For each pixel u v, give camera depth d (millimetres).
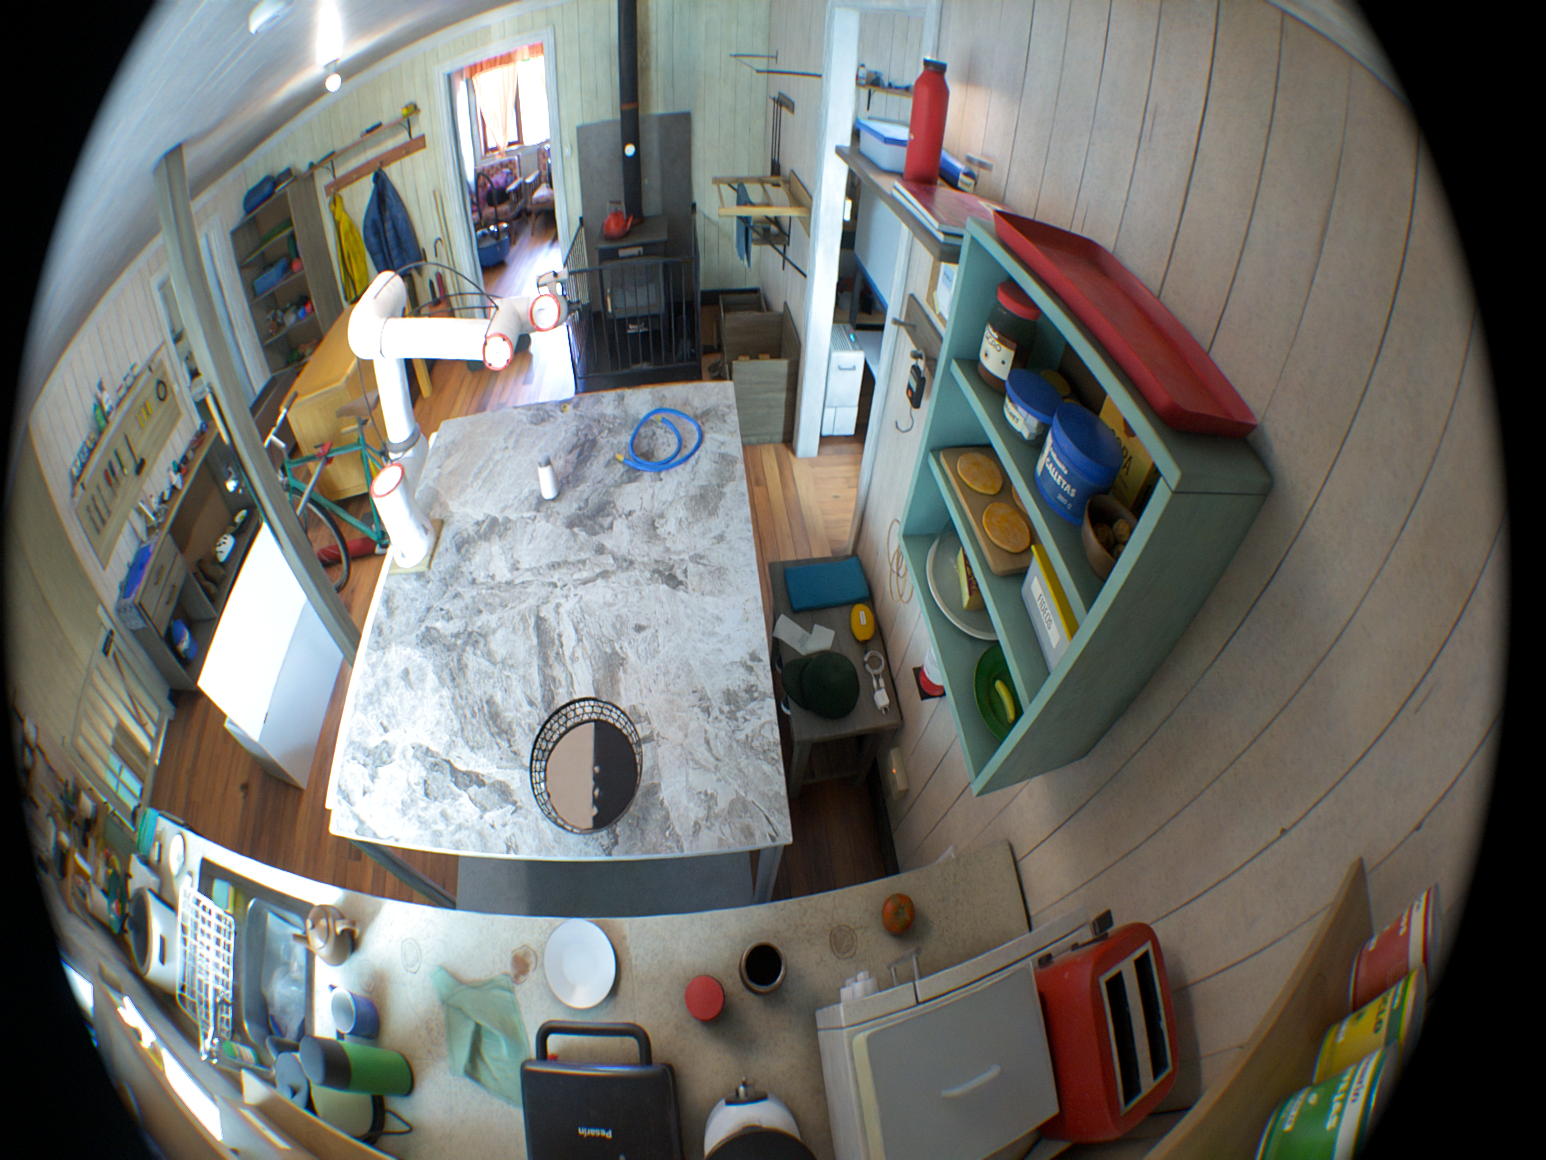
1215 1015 341
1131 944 436
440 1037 663
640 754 1022
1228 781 413
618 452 1559
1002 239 534
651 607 1255
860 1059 503
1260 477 335
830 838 1837
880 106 3016
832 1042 628
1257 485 336
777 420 2918
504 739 1042
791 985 806
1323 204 168
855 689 1557
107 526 931
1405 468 131
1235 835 386
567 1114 561
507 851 909
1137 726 607
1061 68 536
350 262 2814
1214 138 301
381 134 2339
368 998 654
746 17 2510
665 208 3364
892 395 1529
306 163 2152
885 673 1665
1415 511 121
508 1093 633
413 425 1224
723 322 3412
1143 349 426
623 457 1520
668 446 1579
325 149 2173
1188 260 416
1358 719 205
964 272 628
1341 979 104
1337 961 116
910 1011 575
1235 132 262
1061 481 525
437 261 3085
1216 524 365
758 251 3734
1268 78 170
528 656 1160
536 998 750
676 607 1258
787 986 805
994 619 665
